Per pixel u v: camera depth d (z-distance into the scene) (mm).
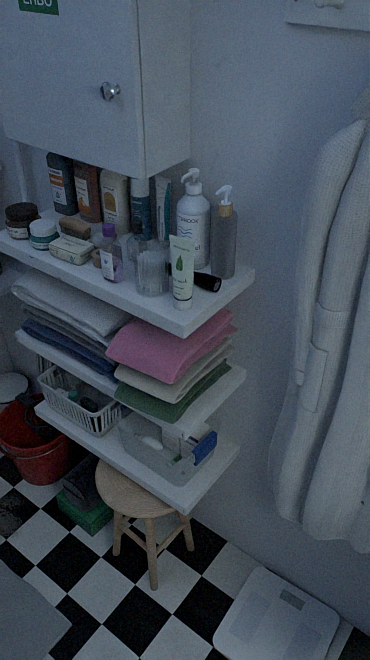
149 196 1222
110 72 956
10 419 2060
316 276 971
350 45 840
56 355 1416
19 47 1066
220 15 946
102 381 1337
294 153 991
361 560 1470
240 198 1116
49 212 1412
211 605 1707
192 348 1137
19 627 1650
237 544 1850
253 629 1625
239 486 1661
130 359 1143
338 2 792
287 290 1161
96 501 1873
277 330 1237
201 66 1020
